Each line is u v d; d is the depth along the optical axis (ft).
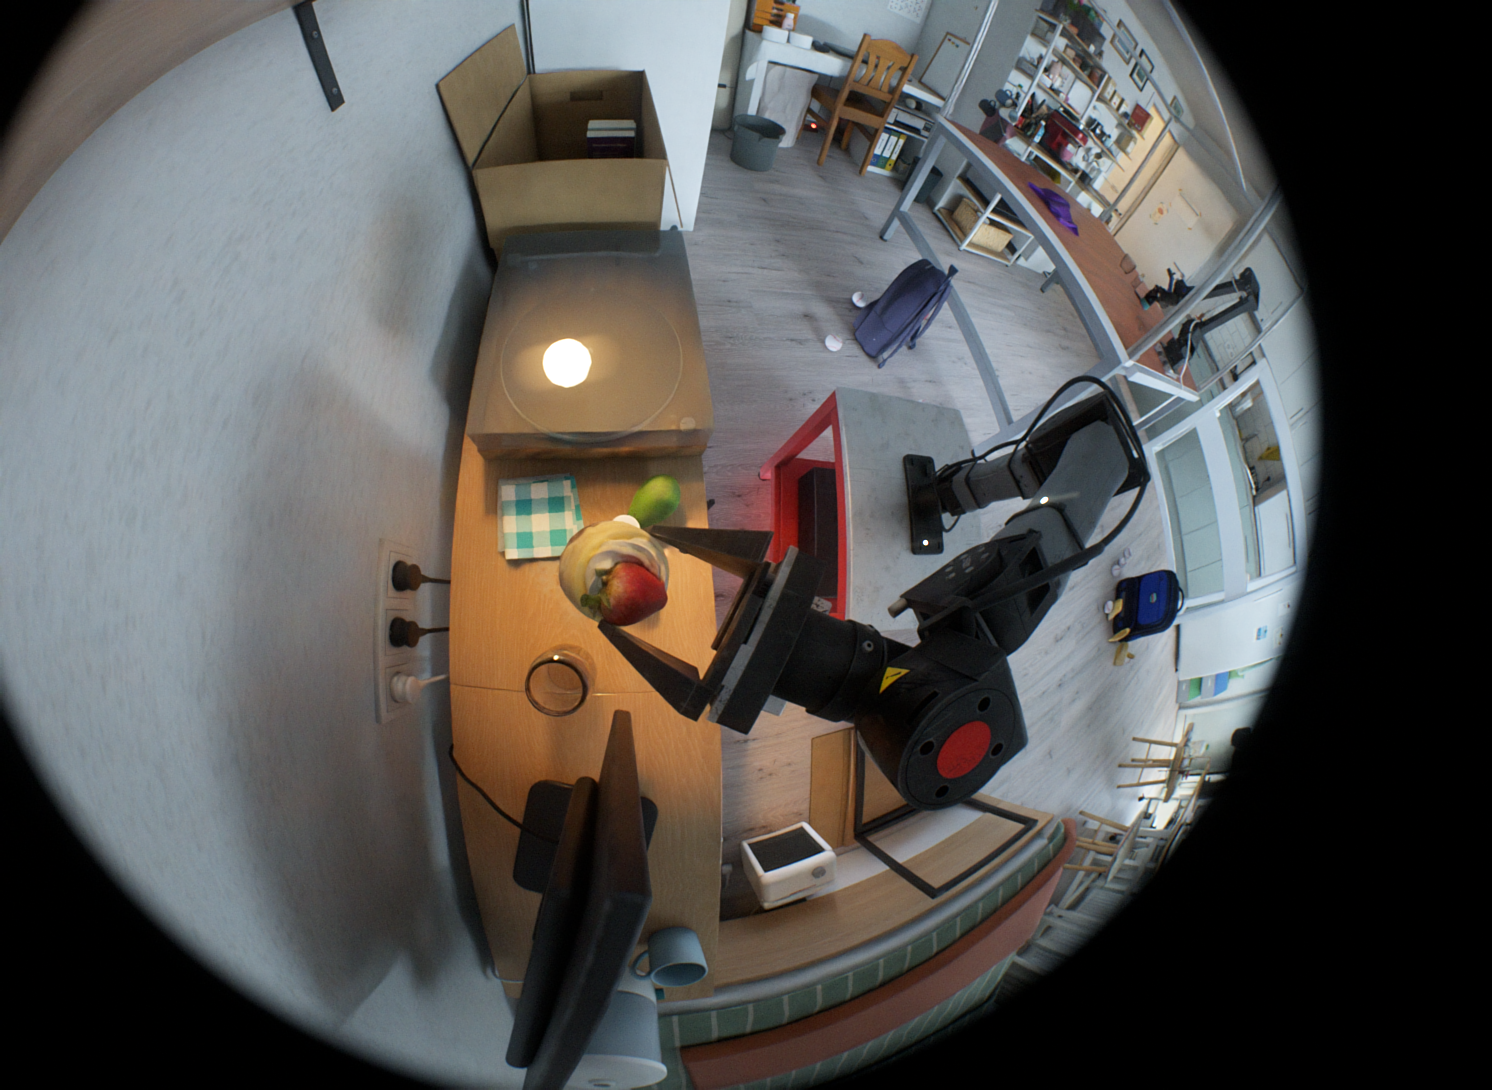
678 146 3.983
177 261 0.398
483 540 1.744
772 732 2.662
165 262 0.365
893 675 0.426
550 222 2.217
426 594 1.605
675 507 1.715
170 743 0.204
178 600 0.383
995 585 0.460
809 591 0.582
